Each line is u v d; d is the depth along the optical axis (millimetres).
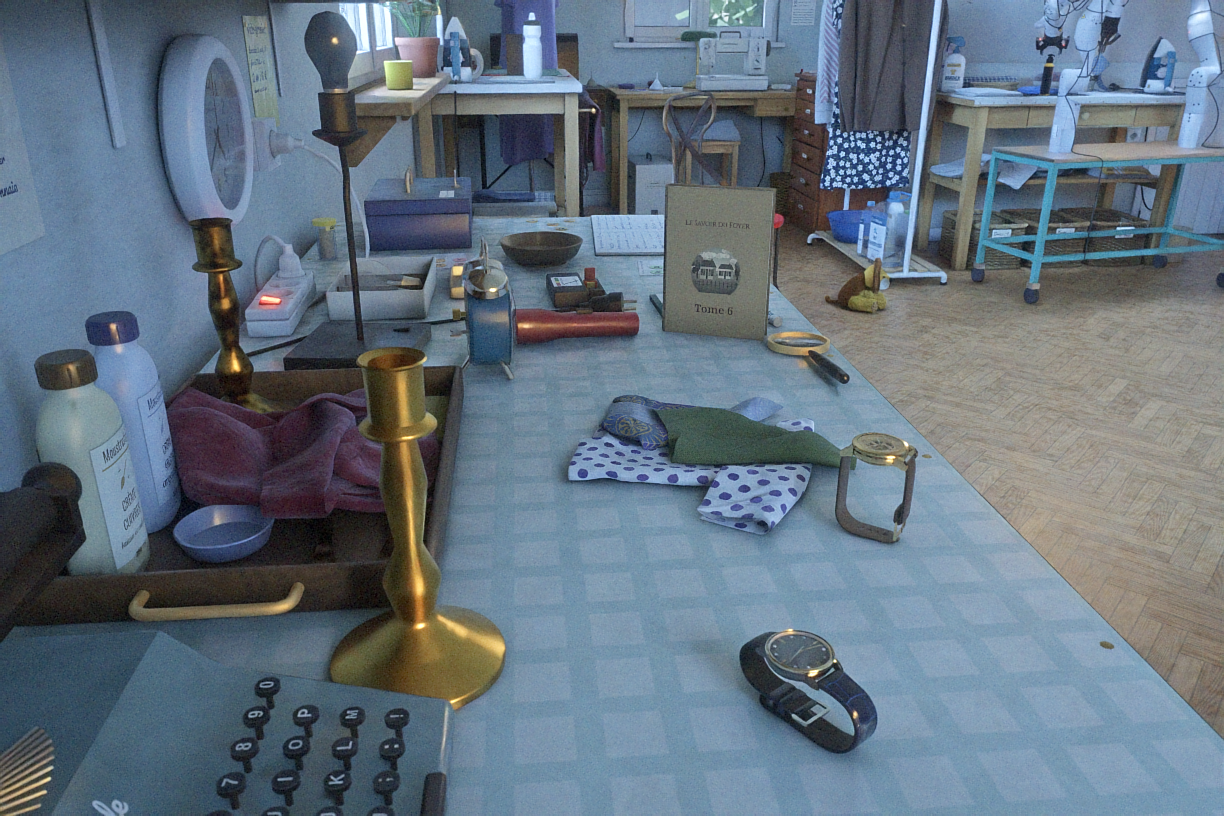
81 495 590
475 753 517
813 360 1102
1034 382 3161
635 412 944
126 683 456
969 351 3459
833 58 4594
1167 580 2038
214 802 426
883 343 3547
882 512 771
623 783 497
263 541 704
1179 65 4975
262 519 731
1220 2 4600
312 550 707
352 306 1262
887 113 4455
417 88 2543
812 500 790
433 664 559
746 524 748
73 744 418
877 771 504
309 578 630
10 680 458
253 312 1187
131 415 690
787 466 814
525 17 4763
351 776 461
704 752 518
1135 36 4774
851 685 509
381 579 635
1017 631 620
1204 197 5254
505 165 6070
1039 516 2303
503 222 1895
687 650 602
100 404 620
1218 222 5317
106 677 460
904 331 3684
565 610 643
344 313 1264
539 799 486
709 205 1147
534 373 1078
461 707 552
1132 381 3168
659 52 5896
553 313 1166
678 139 5841
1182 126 4159
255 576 626
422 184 1785
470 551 715
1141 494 2410
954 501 789
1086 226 4576
